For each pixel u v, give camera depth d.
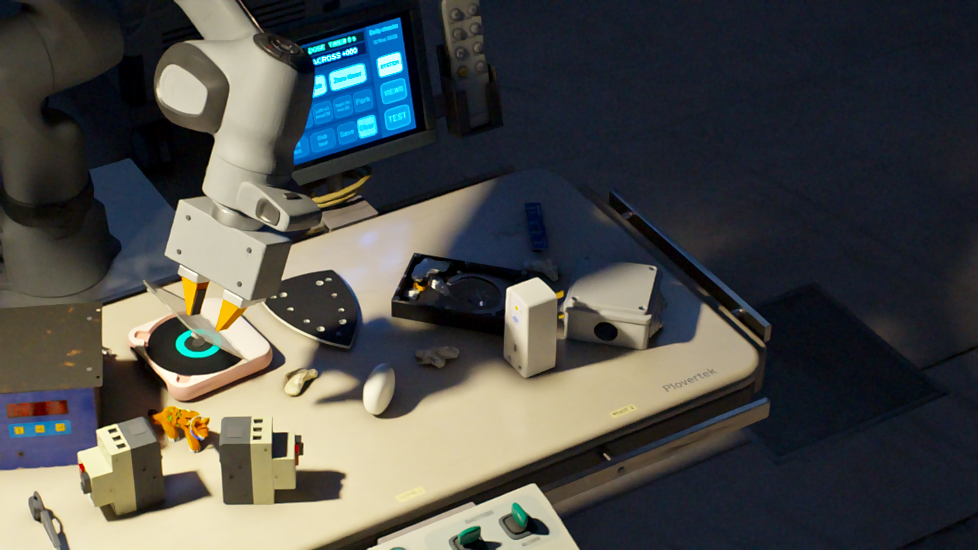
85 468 2.314
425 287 2.661
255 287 2.334
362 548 2.371
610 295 2.588
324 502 2.374
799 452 3.656
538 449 2.450
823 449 3.667
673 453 2.510
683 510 3.541
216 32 2.449
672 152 4.378
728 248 4.120
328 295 2.654
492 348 2.593
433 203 2.830
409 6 2.790
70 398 2.356
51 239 2.877
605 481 2.471
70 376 2.363
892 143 4.419
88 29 2.745
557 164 4.336
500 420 2.488
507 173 2.933
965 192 4.283
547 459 2.452
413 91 2.832
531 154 4.363
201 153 4.344
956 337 3.915
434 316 2.620
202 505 2.367
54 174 2.822
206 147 4.361
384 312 2.645
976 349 3.890
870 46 4.723
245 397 2.513
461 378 2.547
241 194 2.306
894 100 4.549
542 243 2.748
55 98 4.496
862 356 3.865
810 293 4.009
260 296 2.350
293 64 2.280
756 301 3.990
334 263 2.722
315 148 2.781
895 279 4.051
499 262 2.730
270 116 2.282
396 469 2.419
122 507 2.345
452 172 4.306
